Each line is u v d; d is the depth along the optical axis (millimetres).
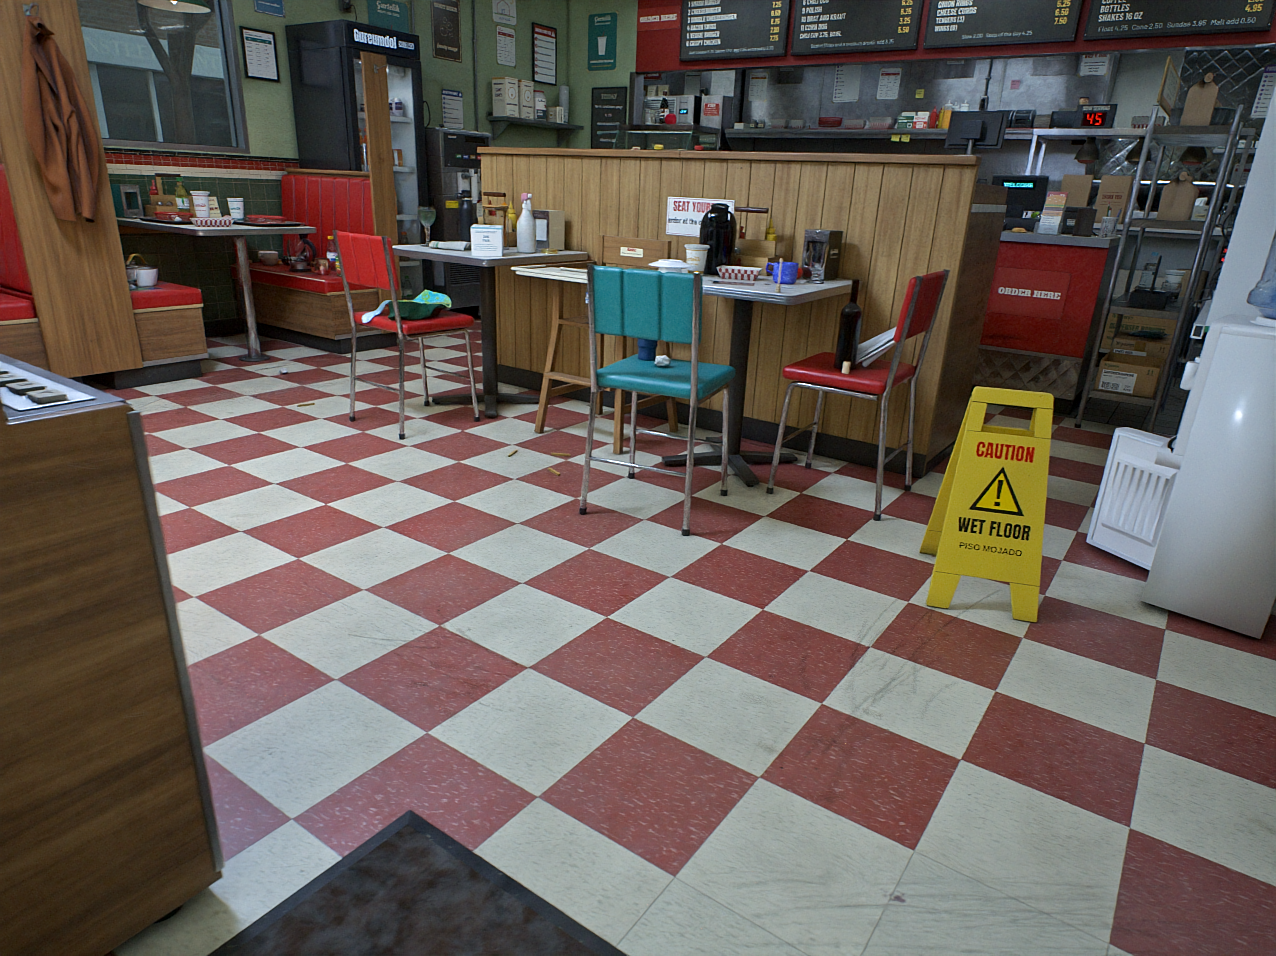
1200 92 3563
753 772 1589
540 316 4239
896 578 2422
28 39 3327
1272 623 2259
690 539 2626
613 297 2495
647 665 1926
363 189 5062
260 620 2043
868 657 2002
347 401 4021
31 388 989
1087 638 2136
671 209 3618
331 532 2558
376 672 1852
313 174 5390
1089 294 4147
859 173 3110
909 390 3225
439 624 2062
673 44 6838
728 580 2362
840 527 2774
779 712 1775
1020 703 1847
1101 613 2271
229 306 5445
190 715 1137
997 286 4382
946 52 5684
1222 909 1328
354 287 4992
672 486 3082
